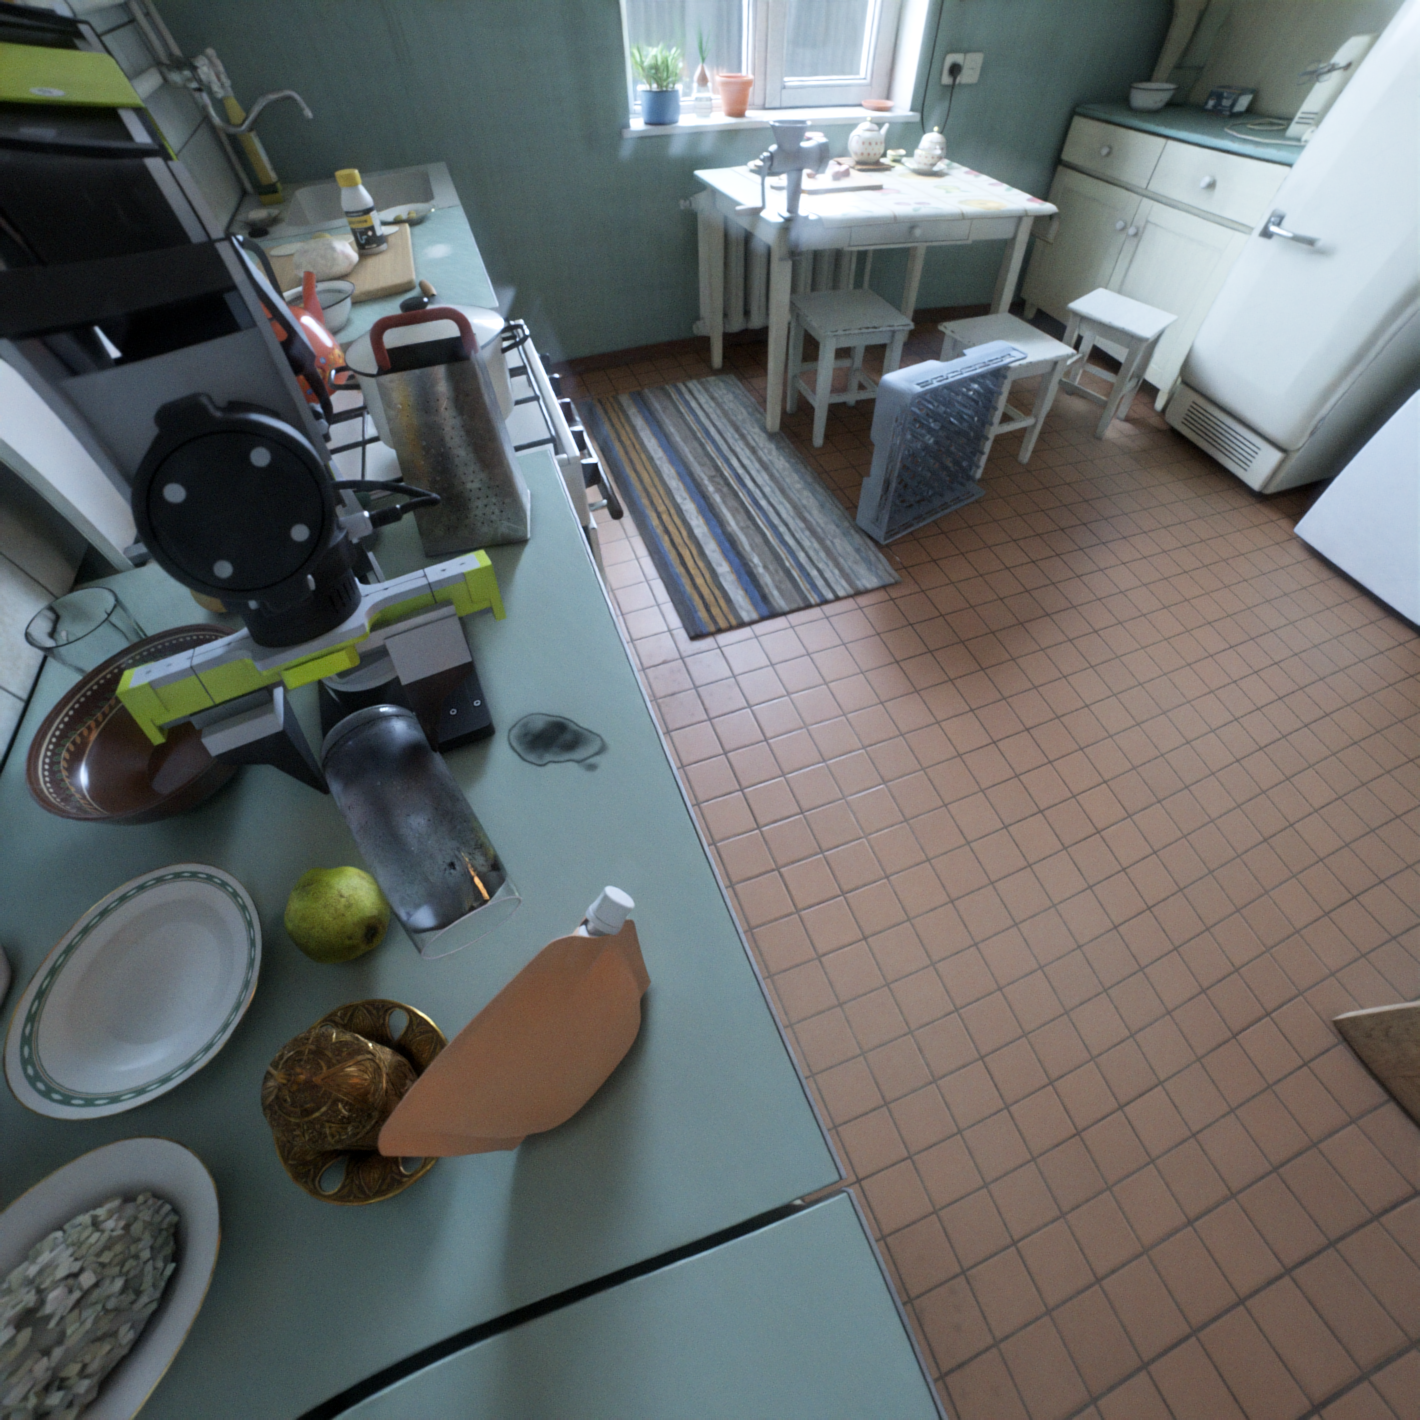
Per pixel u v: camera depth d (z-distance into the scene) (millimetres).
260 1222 341
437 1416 296
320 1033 331
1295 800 1445
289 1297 321
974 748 1546
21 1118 371
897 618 1787
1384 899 1293
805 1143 374
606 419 2364
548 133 1905
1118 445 2346
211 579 198
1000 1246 960
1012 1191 1008
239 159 1692
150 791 500
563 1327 316
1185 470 2268
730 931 456
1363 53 1776
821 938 1291
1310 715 1597
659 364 2638
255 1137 366
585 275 2320
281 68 1599
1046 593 1852
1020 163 2474
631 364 2642
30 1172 356
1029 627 1773
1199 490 2194
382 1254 333
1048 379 1967
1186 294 2199
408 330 721
